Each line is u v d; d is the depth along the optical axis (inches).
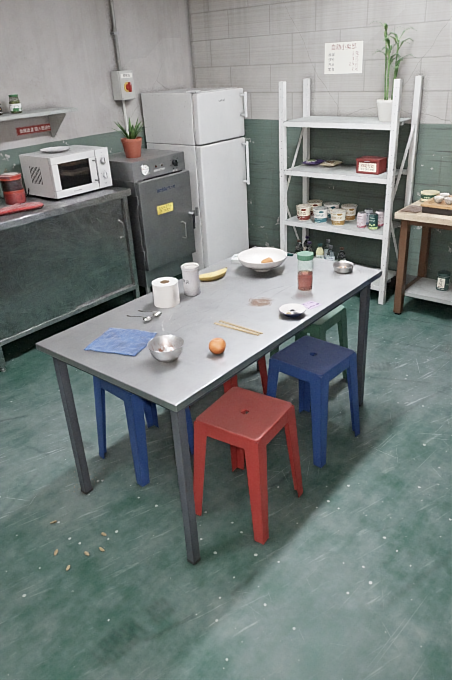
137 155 159.92
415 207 146.35
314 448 100.07
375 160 151.17
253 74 177.51
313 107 168.82
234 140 179.74
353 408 104.83
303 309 89.28
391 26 146.50
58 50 152.93
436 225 139.84
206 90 170.41
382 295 161.34
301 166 169.99
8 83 144.71
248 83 179.88
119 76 165.43
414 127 150.08
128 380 73.83
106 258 155.95
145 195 157.23
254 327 86.06
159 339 79.62
